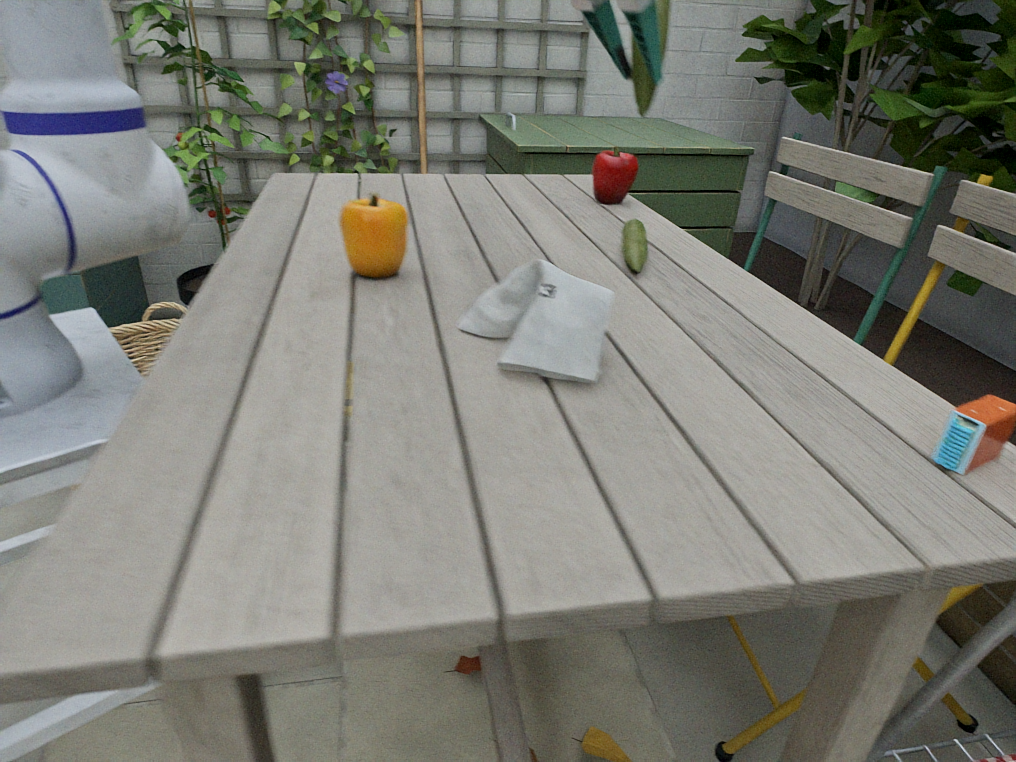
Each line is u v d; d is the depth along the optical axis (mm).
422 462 470
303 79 2108
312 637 333
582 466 473
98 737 1037
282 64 2101
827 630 1283
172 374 571
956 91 1346
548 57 2257
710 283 840
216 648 325
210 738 454
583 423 526
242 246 900
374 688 1133
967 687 1182
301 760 1017
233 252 875
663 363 628
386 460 470
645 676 1175
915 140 1664
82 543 385
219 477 445
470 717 1093
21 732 830
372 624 341
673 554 396
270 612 345
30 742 833
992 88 1408
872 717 599
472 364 610
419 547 393
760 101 2460
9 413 779
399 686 1139
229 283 772
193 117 2150
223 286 763
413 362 609
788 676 1187
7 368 772
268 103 2170
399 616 346
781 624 1292
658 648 1230
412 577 371
